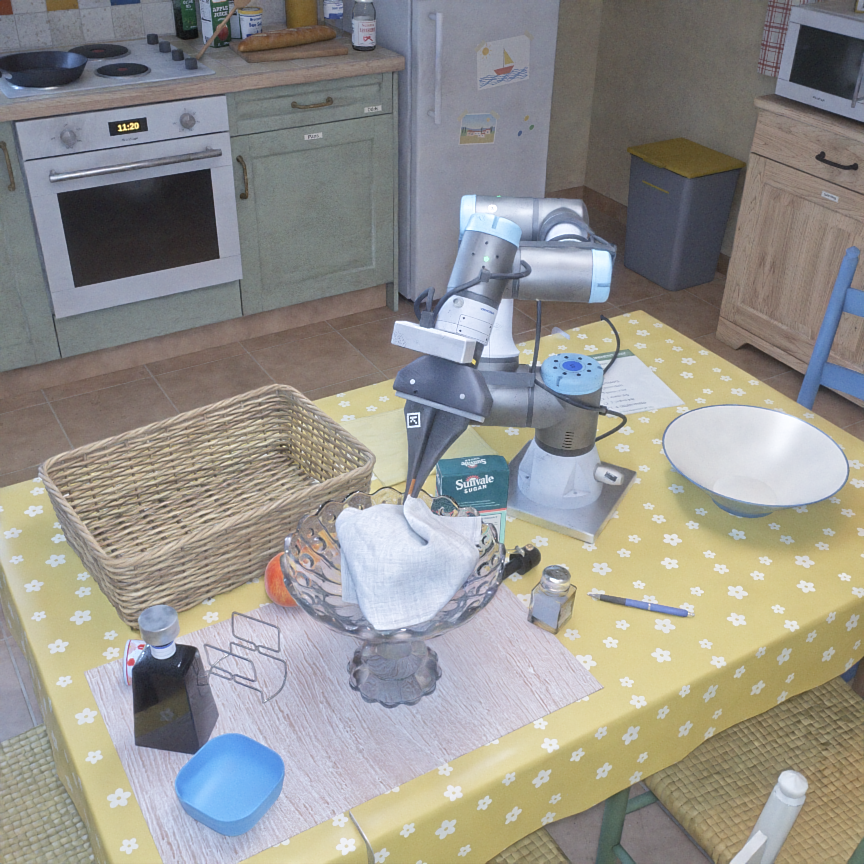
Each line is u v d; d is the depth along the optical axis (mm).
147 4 3343
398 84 3393
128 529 1464
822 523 1517
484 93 3428
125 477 1479
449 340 1079
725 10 3721
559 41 4248
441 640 1298
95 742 1156
